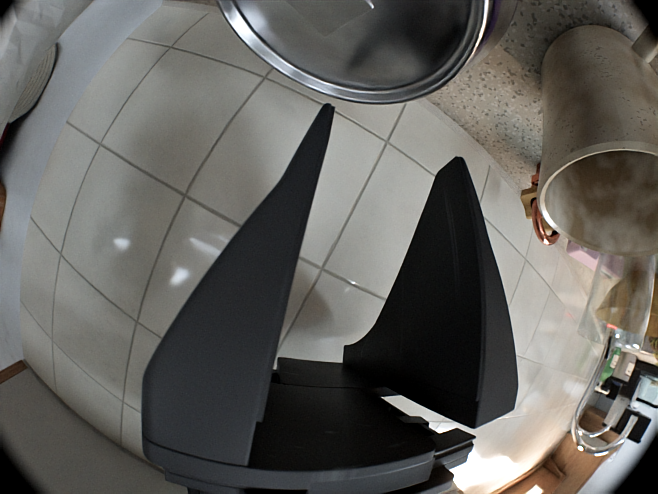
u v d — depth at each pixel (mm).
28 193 99
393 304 82
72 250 111
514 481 271
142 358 124
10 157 83
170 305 130
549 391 236
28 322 90
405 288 76
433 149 164
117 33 114
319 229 148
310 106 146
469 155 172
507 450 223
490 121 137
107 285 119
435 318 57
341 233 151
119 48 111
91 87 108
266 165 142
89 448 74
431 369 53
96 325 115
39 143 100
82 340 110
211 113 134
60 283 107
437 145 165
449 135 168
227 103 136
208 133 134
